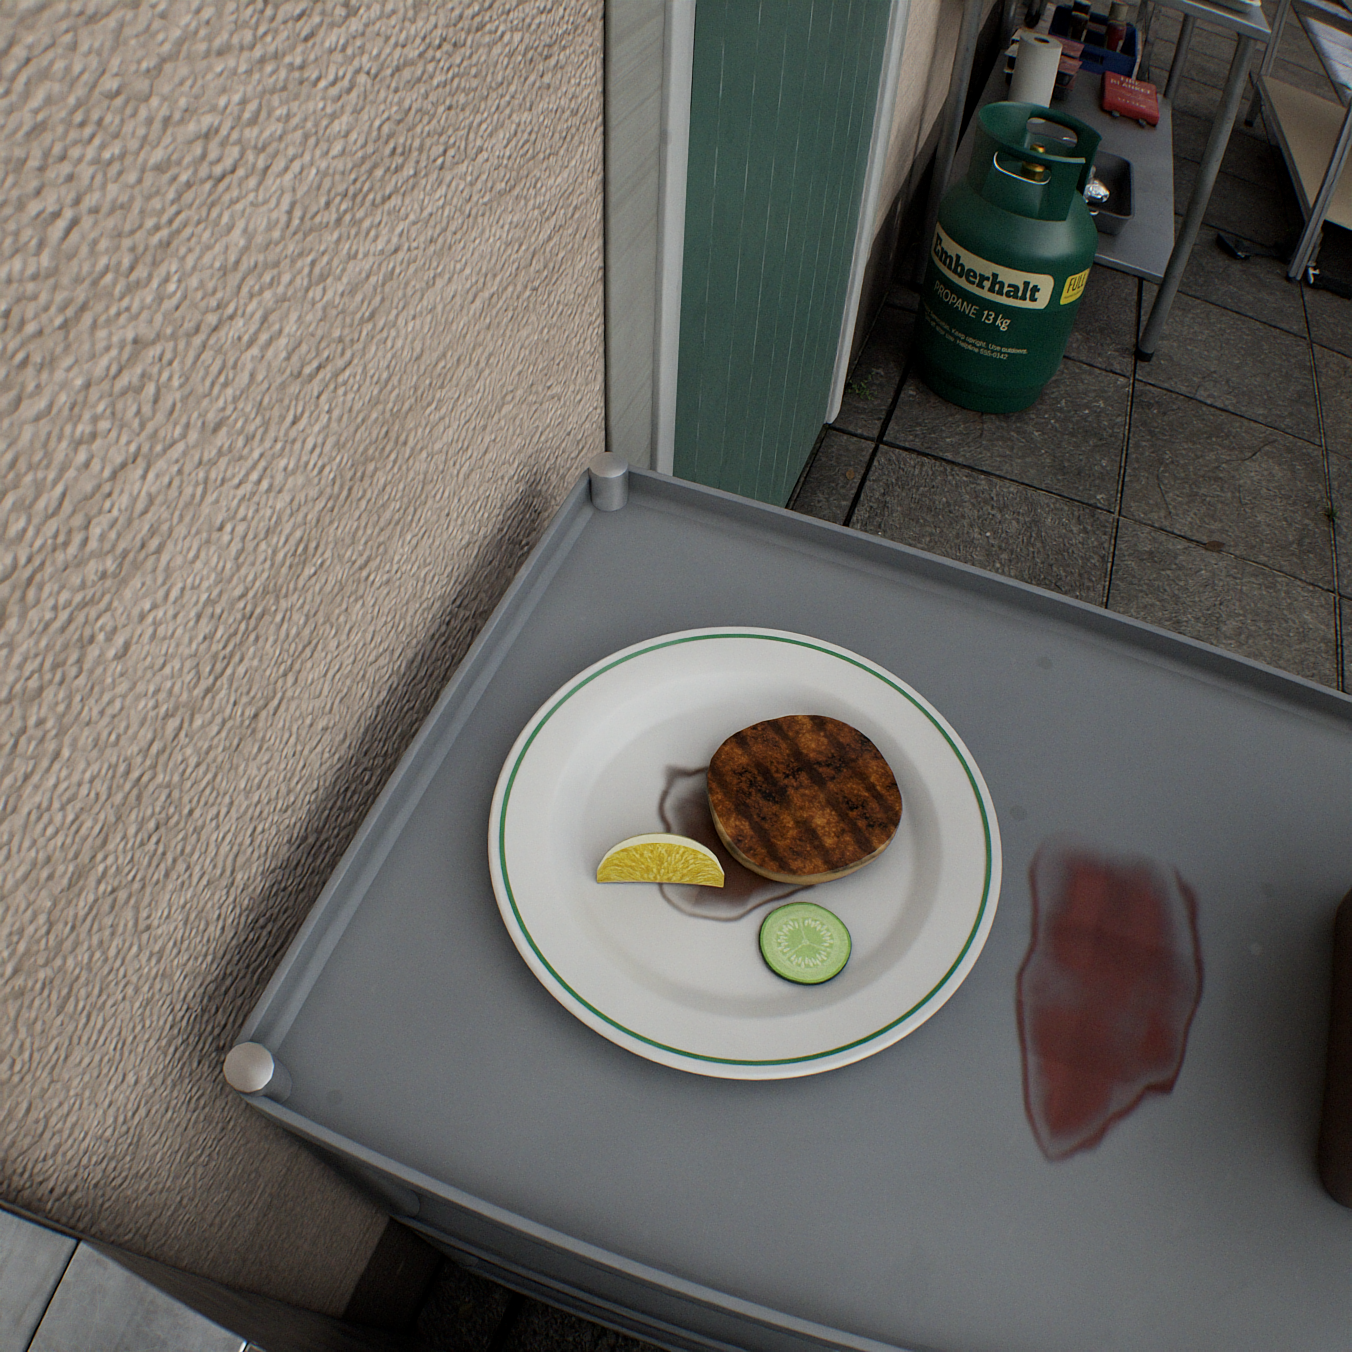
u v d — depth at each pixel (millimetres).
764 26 867
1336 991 504
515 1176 460
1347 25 4772
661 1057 474
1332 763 606
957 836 550
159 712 413
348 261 435
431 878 547
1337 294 2550
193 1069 513
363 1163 455
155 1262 459
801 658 613
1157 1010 512
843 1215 453
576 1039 500
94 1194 439
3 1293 326
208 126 319
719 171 896
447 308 534
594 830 557
